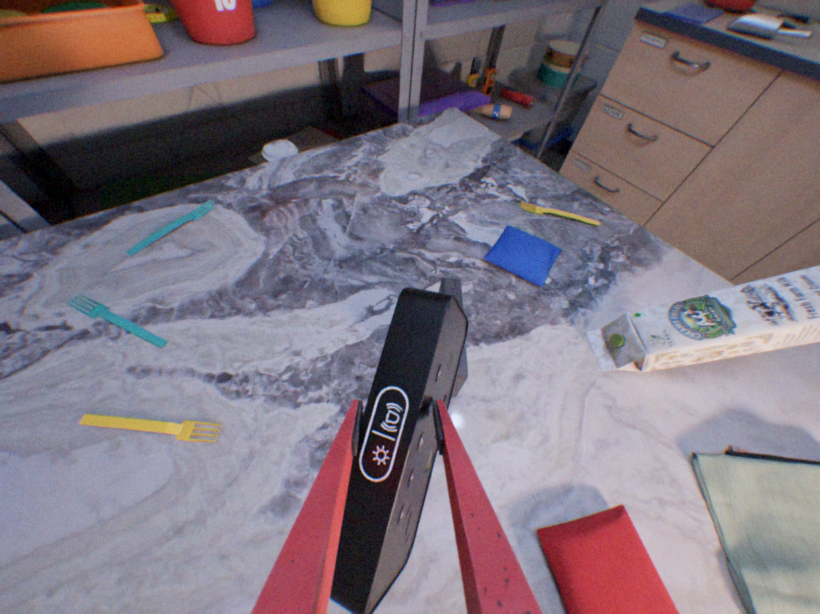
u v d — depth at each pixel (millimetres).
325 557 95
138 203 583
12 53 464
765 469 374
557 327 495
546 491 366
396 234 586
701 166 1213
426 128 810
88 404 383
